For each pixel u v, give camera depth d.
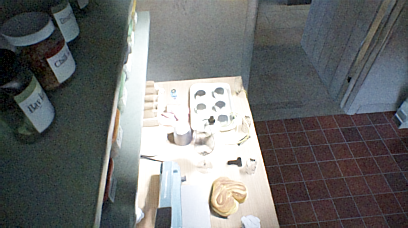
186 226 0.944
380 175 2.105
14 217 0.331
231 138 1.241
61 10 0.493
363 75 2.206
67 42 0.535
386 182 2.067
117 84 0.485
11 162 0.381
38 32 0.399
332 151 2.254
